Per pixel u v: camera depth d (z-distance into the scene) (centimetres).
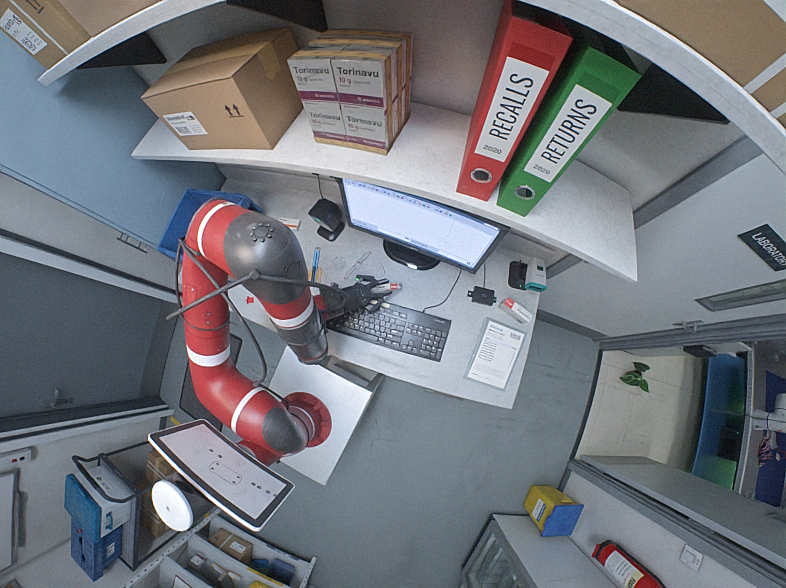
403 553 135.6
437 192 41.1
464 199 40.8
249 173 95.8
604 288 92.1
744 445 77.6
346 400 79.6
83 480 60.7
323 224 89.7
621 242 39.3
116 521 62.8
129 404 124.0
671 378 159.4
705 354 86.0
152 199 68.2
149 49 30.1
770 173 15.9
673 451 140.4
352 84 28.2
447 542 137.6
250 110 32.9
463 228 64.7
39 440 47.4
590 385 164.0
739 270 36.5
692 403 150.5
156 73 40.3
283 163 43.6
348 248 94.5
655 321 94.7
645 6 6.4
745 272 35.3
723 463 109.8
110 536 59.9
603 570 66.6
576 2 8.0
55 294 66.7
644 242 54.5
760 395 83.5
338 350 86.4
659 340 107.0
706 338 73.0
